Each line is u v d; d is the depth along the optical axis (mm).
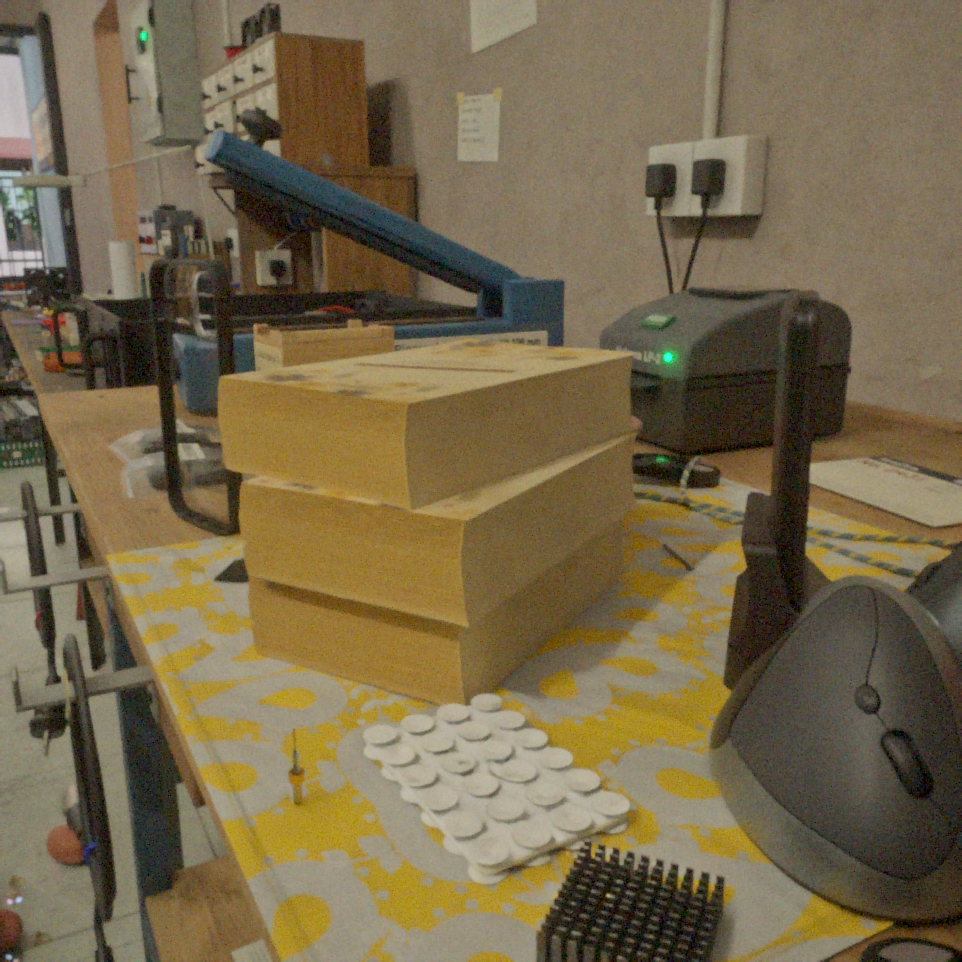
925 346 942
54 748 1937
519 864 276
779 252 1094
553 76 1452
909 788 251
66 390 1533
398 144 1986
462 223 1777
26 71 9974
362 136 1902
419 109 1877
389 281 1939
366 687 382
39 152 9836
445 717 345
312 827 293
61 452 829
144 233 3787
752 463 748
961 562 376
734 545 551
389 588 355
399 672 374
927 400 947
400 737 335
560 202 1478
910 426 883
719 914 250
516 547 373
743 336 757
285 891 265
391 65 1967
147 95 3541
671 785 315
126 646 1115
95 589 2030
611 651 414
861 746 258
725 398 764
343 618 383
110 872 551
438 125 1813
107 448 807
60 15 6780
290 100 1820
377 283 1927
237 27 2922
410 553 347
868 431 863
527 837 278
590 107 1379
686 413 752
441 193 1839
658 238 1280
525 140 1545
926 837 246
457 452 366
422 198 1917
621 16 1291
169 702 400
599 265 1408
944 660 269
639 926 237
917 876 246
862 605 283
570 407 432
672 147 1178
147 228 3711
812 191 1041
